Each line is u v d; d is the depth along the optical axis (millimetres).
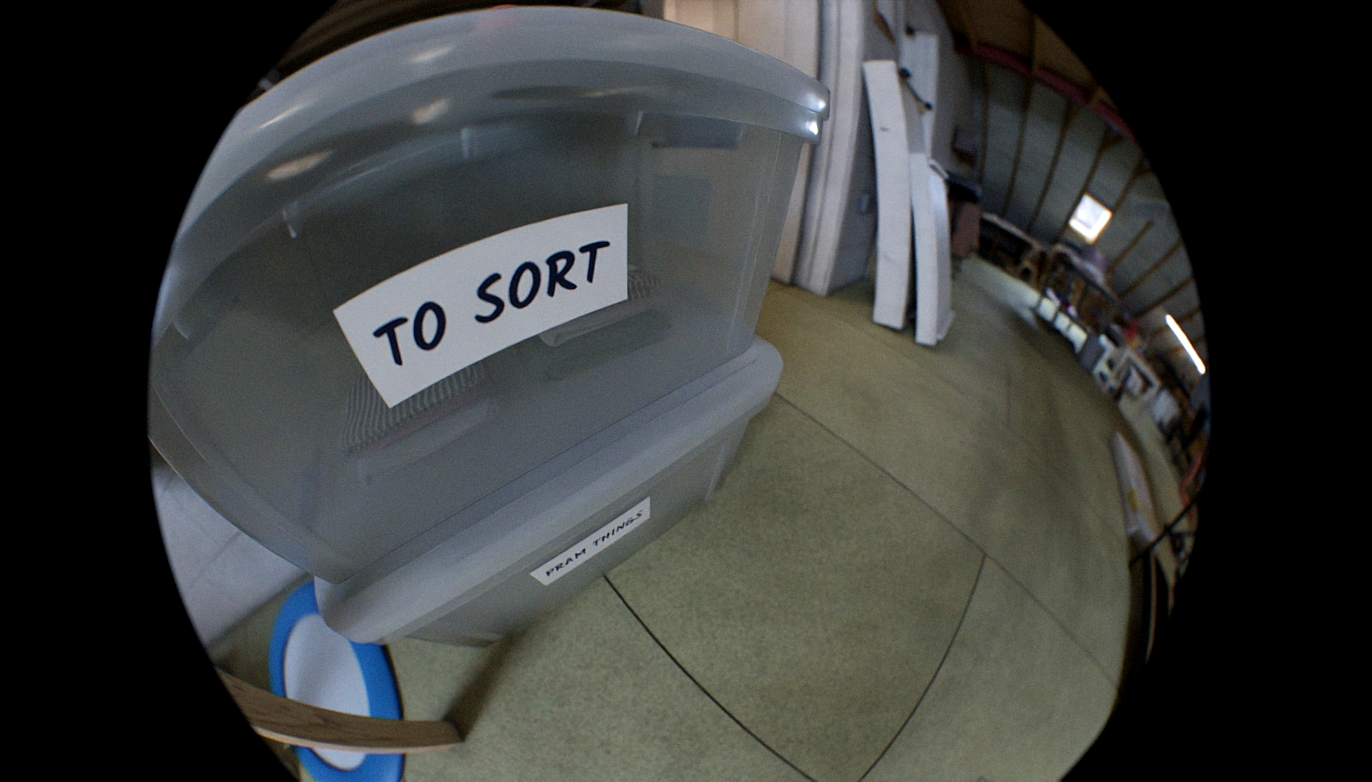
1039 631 294
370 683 255
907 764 212
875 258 1969
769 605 474
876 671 363
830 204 1072
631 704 354
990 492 594
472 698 317
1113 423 767
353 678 250
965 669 313
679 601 483
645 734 318
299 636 243
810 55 667
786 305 1243
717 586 502
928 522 561
